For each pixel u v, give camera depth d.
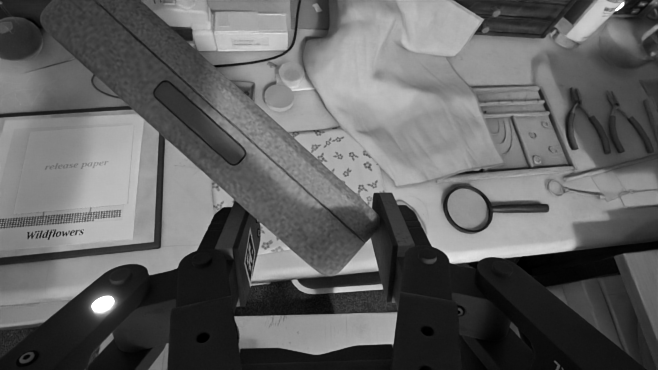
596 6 0.550
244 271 0.109
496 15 0.551
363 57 0.481
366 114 0.508
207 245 0.108
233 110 0.108
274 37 0.521
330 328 0.365
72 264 0.391
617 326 0.487
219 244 0.102
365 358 0.070
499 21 0.579
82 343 0.070
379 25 0.477
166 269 0.401
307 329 0.362
